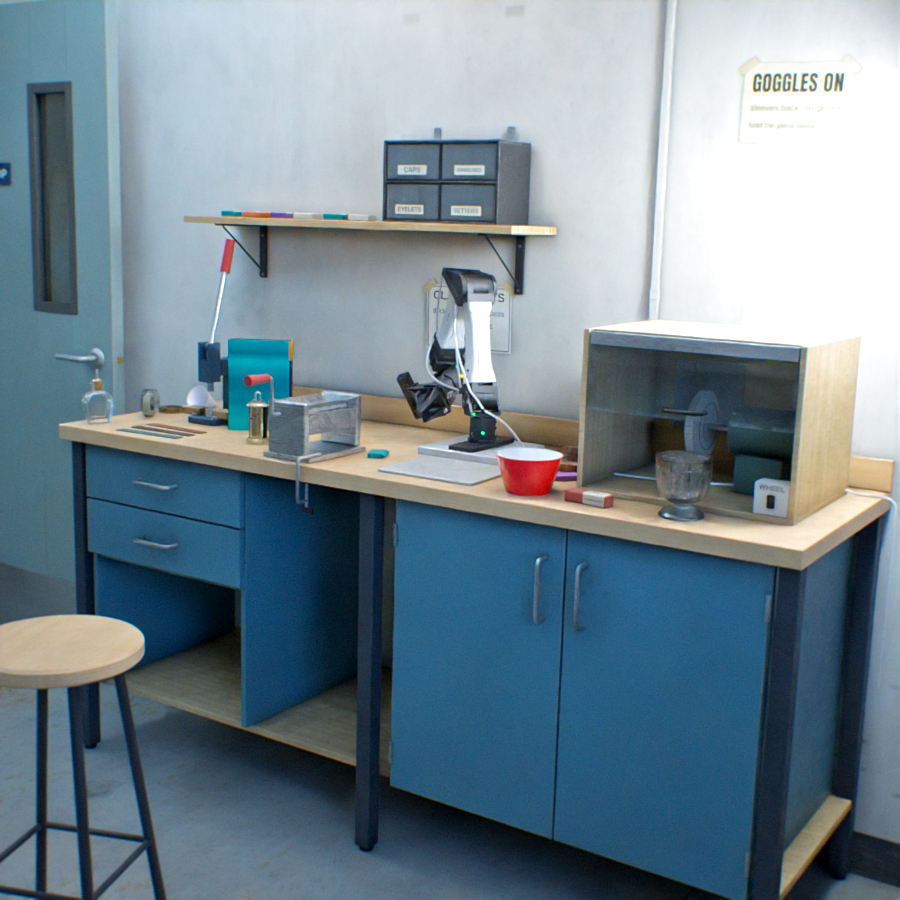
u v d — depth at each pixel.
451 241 3.194
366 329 3.383
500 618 2.561
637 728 2.421
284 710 3.161
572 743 2.508
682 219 2.844
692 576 2.312
